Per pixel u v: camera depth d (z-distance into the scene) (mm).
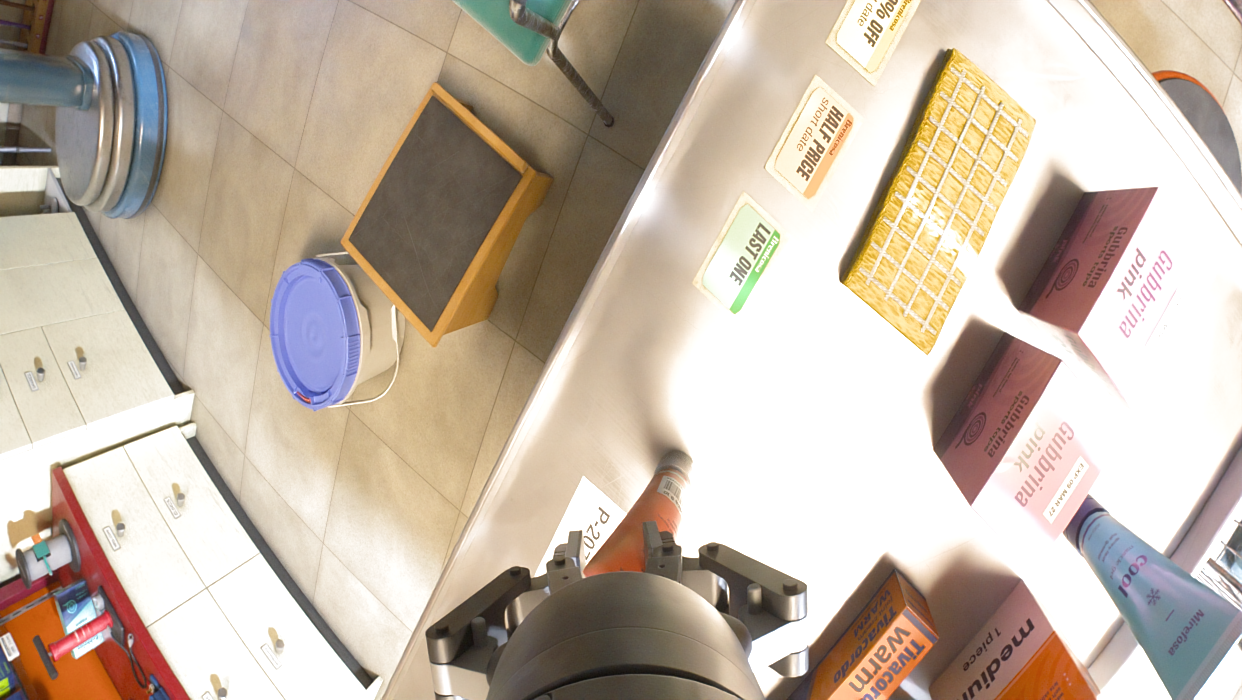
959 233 289
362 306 1291
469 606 189
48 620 1312
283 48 1509
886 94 305
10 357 1301
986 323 306
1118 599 229
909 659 306
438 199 1179
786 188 331
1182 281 203
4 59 1165
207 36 1611
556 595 133
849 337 333
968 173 283
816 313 337
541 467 407
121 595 1251
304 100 1507
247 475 1816
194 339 1818
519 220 1266
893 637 308
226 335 1750
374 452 1597
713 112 338
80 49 1485
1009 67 280
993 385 287
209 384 1821
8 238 1535
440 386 1490
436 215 1177
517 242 1364
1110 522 258
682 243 355
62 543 1266
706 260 351
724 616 166
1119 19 883
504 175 1167
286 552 1805
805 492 354
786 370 347
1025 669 269
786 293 341
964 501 323
